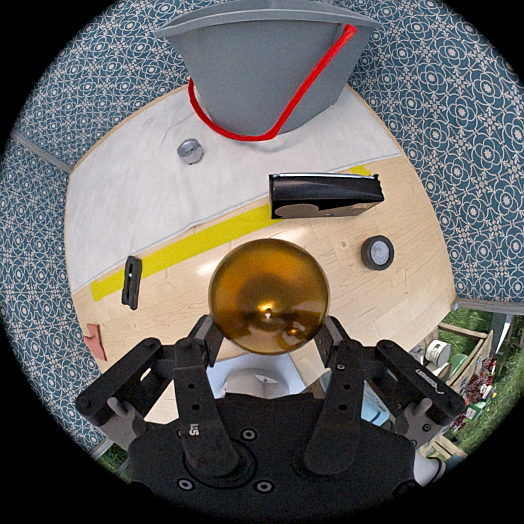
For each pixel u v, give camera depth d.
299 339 0.082
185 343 0.063
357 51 0.173
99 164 0.303
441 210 0.301
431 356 0.771
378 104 0.330
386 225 0.311
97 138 0.305
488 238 0.179
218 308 0.082
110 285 0.265
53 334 0.114
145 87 0.277
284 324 0.077
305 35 0.106
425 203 0.326
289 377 0.252
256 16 0.068
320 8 0.121
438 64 0.104
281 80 0.182
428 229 0.316
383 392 0.050
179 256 0.285
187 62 0.145
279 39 0.109
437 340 0.846
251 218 0.300
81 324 0.235
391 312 0.287
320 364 0.268
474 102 0.093
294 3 0.124
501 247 0.145
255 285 0.079
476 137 0.133
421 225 0.316
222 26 0.079
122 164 0.305
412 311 0.289
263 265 0.084
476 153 0.151
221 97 0.212
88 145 0.295
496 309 0.146
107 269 0.269
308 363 0.268
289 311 0.077
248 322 0.078
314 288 0.085
